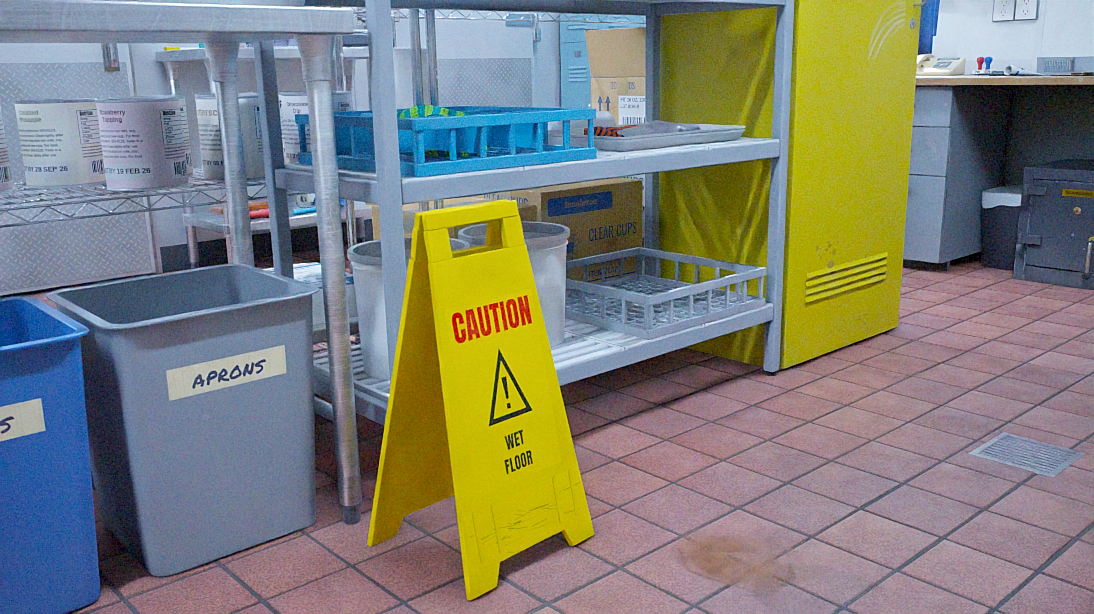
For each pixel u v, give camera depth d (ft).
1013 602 4.759
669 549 5.351
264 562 5.300
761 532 5.523
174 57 12.141
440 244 4.830
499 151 6.743
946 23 13.288
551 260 6.789
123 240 12.625
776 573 5.074
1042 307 10.391
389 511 5.449
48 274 12.082
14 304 5.311
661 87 8.821
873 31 8.396
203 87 13.141
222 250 13.689
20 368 4.421
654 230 9.017
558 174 6.205
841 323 8.871
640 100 9.703
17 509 4.545
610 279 9.411
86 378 5.255
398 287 5.505
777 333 8.190
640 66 9.591
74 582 4.805
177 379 4.938
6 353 4.367
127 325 4.688
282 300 5.246
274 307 5.222
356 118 5.874
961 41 13.179
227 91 5.943
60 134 6.430
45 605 4.732
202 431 5.094
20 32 4.129
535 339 5.258
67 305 5.128
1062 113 12.253
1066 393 7.710
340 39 8.334
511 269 5.161
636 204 9.461
